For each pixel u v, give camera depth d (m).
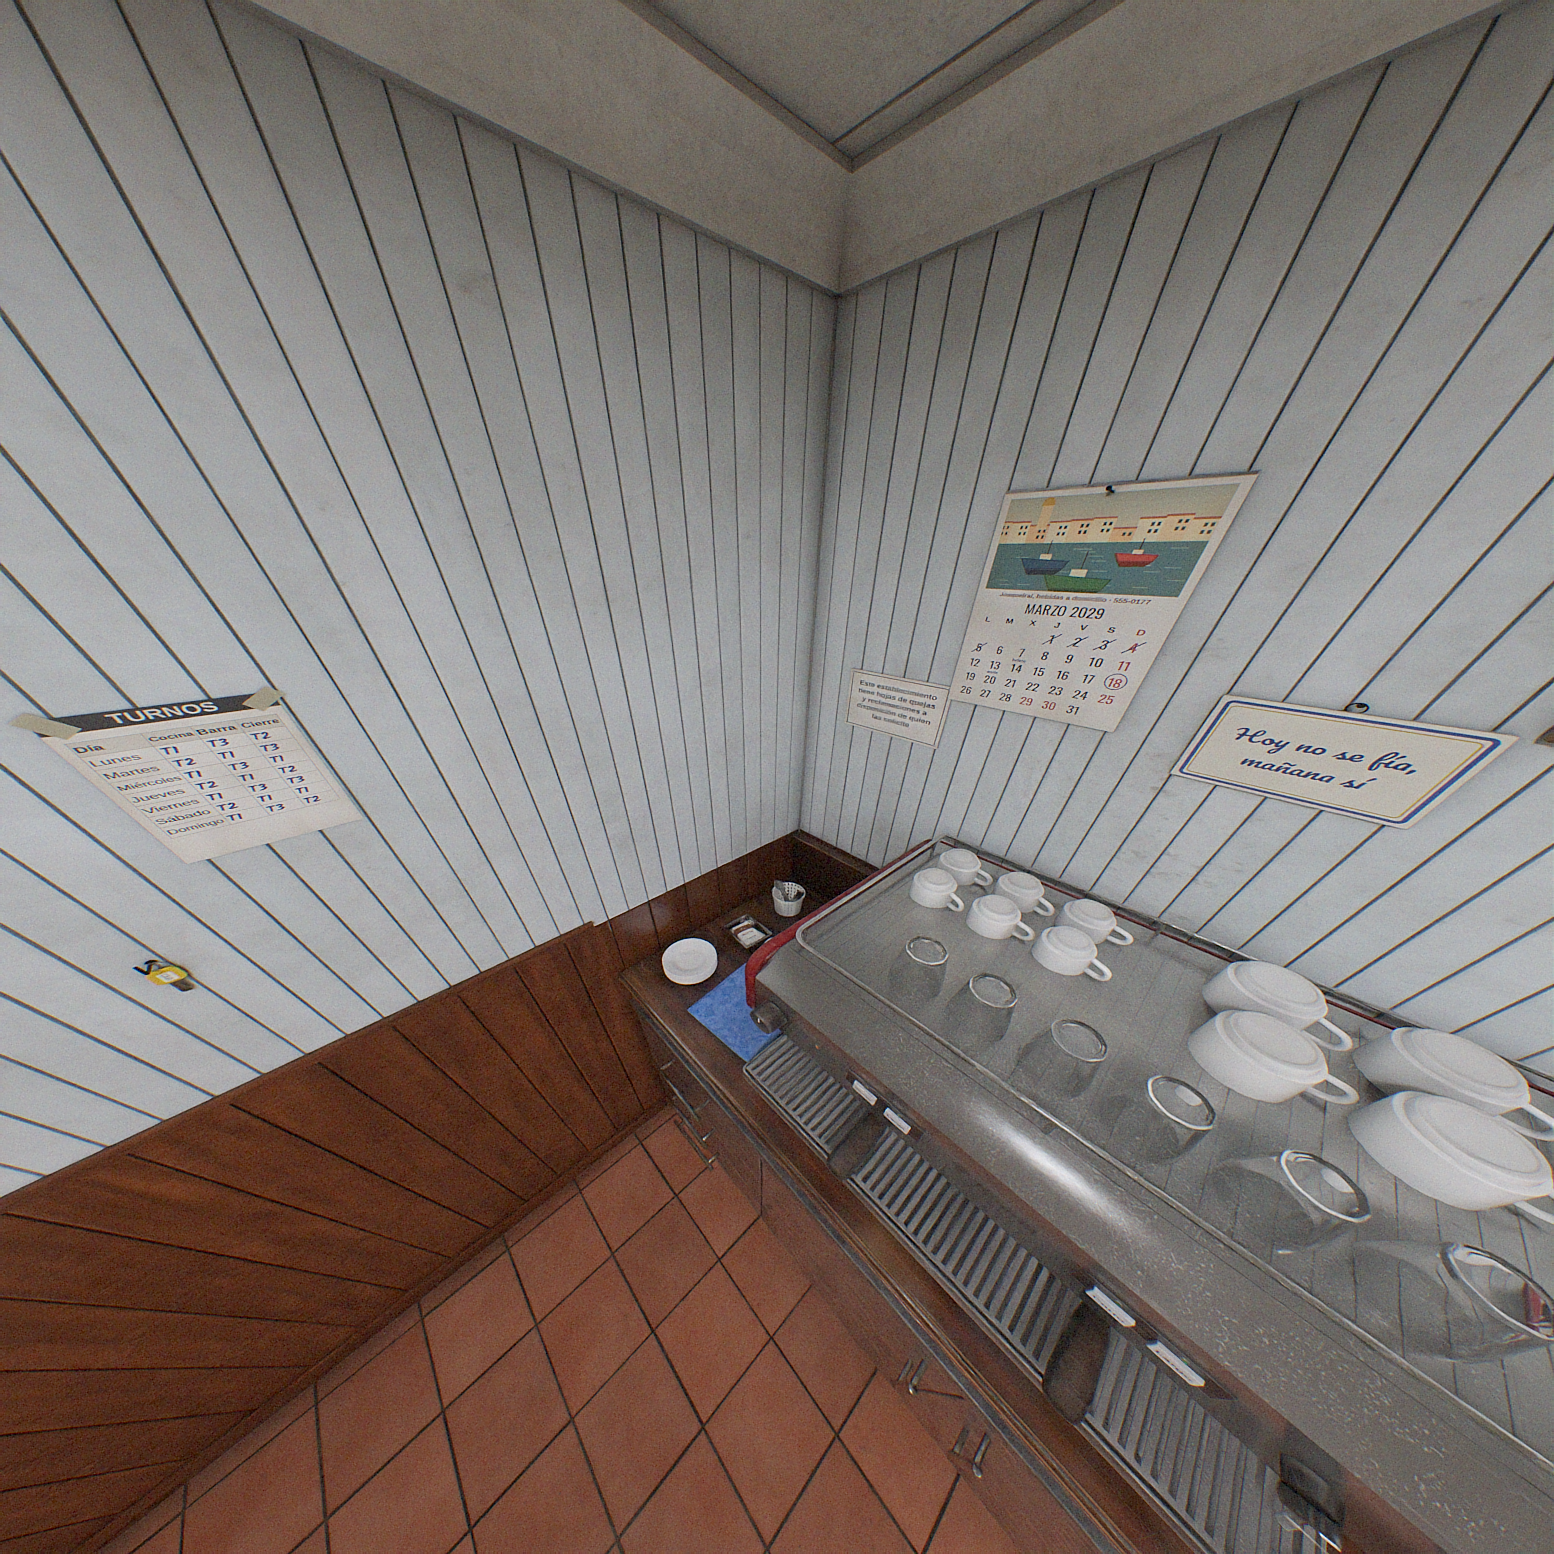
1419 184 0.342
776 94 0.437
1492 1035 0.514
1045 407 0.539
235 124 0.318
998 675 0.709
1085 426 0.523
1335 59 0.336
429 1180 0.994
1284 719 0.510
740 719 0.920
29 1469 0.716
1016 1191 0.425
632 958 1.075
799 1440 1.000
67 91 0.282
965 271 0.535
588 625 0.638
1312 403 0.414
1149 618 0.555
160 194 0.313
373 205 0.368
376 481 0.443
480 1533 0.904
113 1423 0.777
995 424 0.579
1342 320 0.387
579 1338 1.129
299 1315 0.938
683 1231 1.308
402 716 0.549
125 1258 0.652
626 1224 1.322
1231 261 0.411
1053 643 0.638
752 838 1.153
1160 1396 0.472
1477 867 0.468
